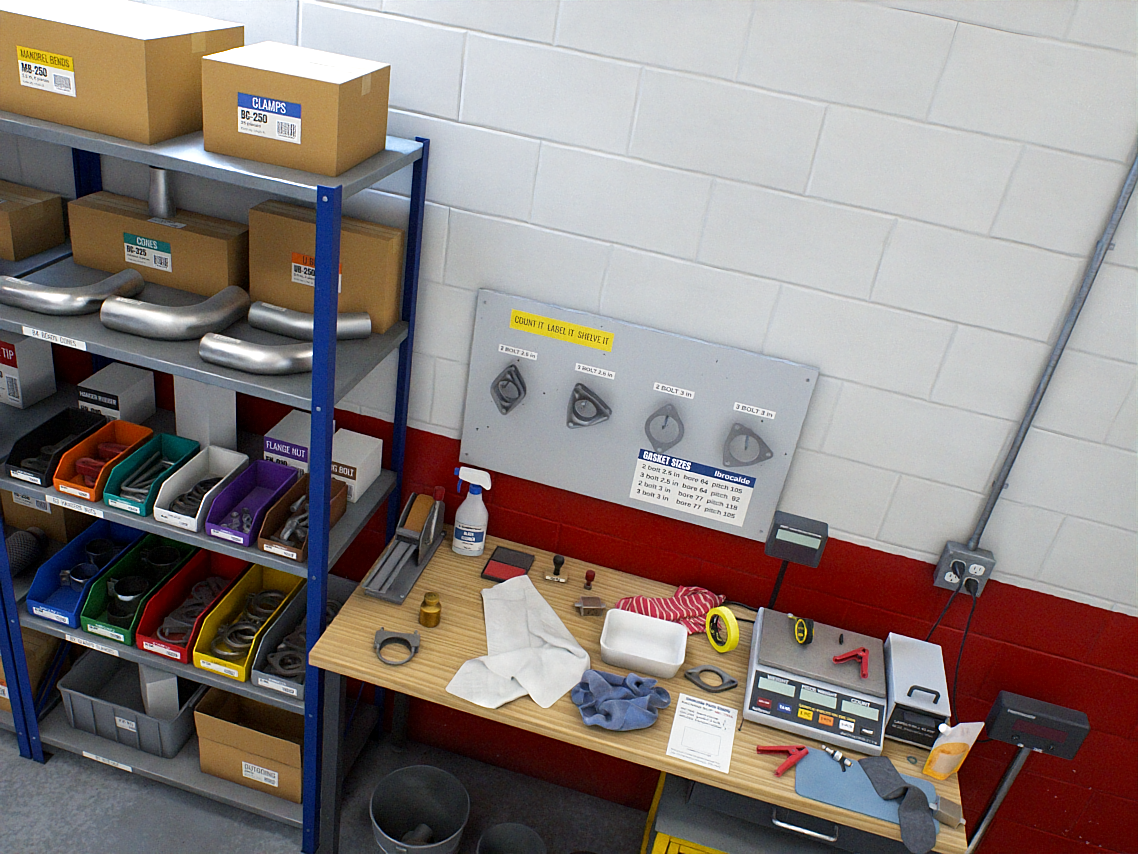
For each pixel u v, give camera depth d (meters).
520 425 2.505
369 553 2.851
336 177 1.895
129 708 2.950
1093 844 2.709
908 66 1.931
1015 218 2.012
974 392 2.202
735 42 1.987
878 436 2.306
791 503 2.443
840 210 2.090
